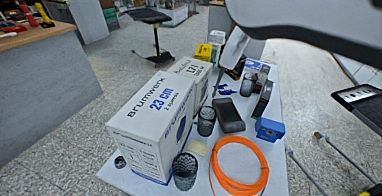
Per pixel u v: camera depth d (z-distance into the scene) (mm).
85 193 1134
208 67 728
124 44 3243
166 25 4287
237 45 259
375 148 1561
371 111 936
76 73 1603
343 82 2508
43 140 1447
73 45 1500
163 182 506
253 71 1137
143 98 441
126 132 351
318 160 1429
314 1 91
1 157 1223
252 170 588
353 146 1567
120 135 373
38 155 1335
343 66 2864
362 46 82
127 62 2662
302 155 1460
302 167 1295
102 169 564
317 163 1406
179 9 4235
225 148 655
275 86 1031
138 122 374
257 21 131
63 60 1453
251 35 156
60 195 1117
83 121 1640
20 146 1321
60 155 1344
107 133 1540
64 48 1433
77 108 1722
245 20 140
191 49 3216
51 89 1425
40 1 2980
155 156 385
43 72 1331
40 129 1431
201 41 3594
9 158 1273
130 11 2548
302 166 1302
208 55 907
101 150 1399
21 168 1246
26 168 1248
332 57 3260
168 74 545
